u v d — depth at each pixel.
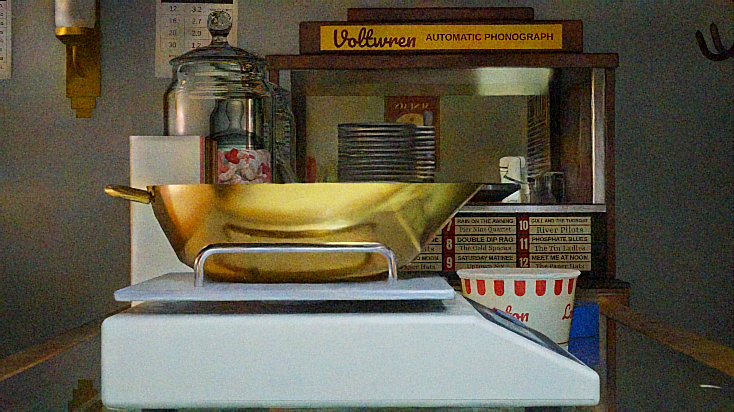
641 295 3.423
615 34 3.423
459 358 0.694
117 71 3.425
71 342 1.084
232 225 0.735
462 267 2.978
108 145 3.425
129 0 3.425
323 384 0.694
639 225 3.423
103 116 3.425
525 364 0.694
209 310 0.736
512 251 2.978
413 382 0.694
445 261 2.978
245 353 0.694
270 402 0.694
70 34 3.275
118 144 3.424
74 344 1.077
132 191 0.771
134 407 0.696
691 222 3.423
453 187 0.749
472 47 2.988
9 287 3.425
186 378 0.694
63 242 3.425
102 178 3.424
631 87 3.423
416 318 0.695
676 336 1.106
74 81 3.413
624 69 3.423
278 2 3.424
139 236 1.020
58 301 3.425
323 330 0.694
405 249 0.758
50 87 3.425
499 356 0.694
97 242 3.424
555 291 0.995
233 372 0.694
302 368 0.694
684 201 3.423
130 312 0.725
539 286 0.989
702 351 0.994
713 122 3.423
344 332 0.694
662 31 3.423
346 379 0.694
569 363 0.695
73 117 3.425
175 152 1.020
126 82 3.425
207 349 0.694
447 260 2.978
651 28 3.423
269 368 0.694
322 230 0.733
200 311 0.729
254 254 0.741
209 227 0.740
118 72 3.425
